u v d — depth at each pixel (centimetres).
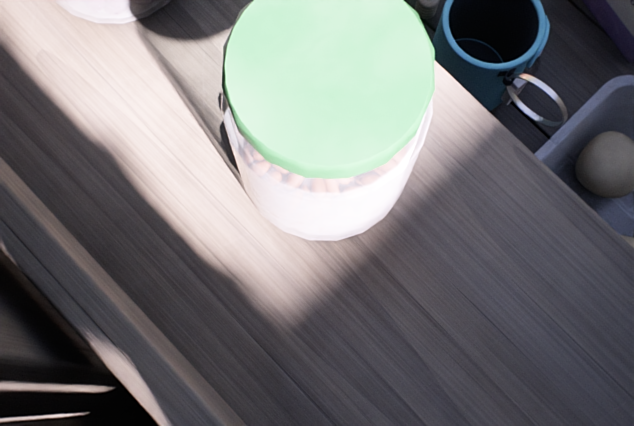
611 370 41.1
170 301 41.8
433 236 42.5
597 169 70.9
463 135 43.6
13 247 32.2
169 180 43.1
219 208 42.8
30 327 33.2
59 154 43.4
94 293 31.9
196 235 42.5
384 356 41.2
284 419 40.6
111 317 31.7
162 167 43.3
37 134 43.7
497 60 78.3
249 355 41.2
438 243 42.4
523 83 69.9
